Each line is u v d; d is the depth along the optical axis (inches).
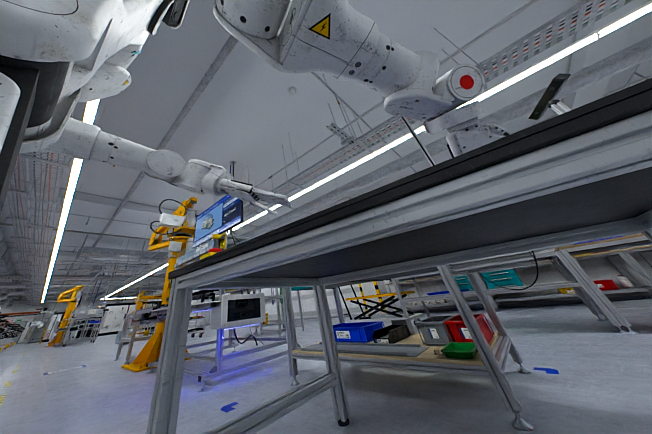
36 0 6.52
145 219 279.68
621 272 135.14
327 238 14.36
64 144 15.60
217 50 109.39
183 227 133.33
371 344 53.63
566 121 8.39
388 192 12.19
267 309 344.68
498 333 51.55
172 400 21.55
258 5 10.68
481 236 24.27
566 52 86.46
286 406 29.78
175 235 140.87
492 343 43.63
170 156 19.92
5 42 6.28
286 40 11.72
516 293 164.89
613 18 106.63
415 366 39.59
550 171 8.50
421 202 11.49
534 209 16.85
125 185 206.89
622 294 134.10
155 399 21.50
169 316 25.53
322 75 127.31
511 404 31.09
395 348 48.06
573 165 8.15
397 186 11.96
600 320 87.26
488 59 89.28
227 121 150.56
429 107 15.43
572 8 75.35
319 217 14.89
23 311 638.36
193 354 74.99
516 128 190.77
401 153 206.76
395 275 57.01
